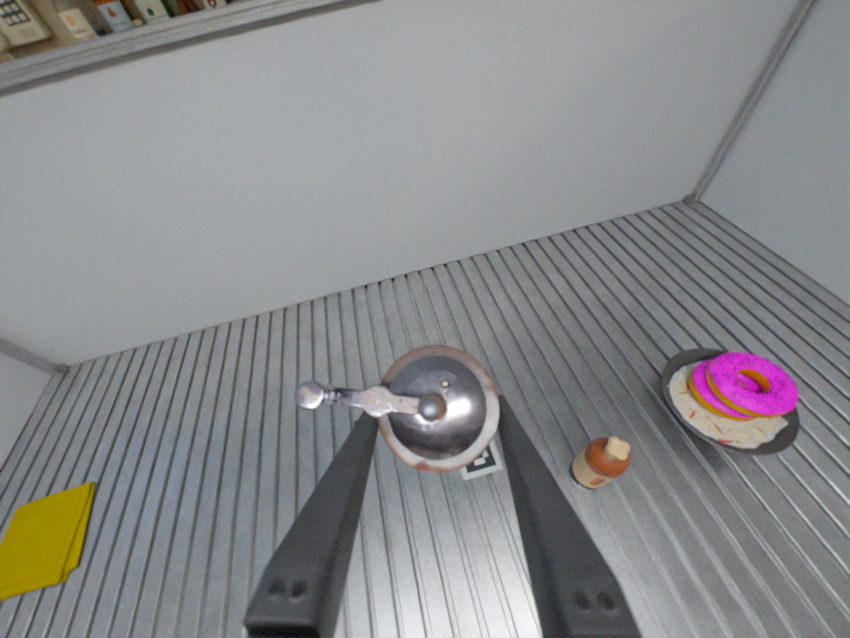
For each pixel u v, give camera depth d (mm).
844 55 535
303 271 766
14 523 576
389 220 715
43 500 595
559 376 617
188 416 674
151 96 460
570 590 83
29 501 610
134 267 655
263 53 454
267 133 532
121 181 532
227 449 617
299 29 444
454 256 843
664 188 831
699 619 392
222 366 751
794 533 428
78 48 392
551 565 89
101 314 722
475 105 574
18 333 706
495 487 518
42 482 626
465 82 542
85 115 457
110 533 550
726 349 605
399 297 802
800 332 602
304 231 686
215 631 450
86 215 558
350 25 453
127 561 523
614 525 464
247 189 592
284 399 668
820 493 450
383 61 494
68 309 691
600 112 636
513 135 632
